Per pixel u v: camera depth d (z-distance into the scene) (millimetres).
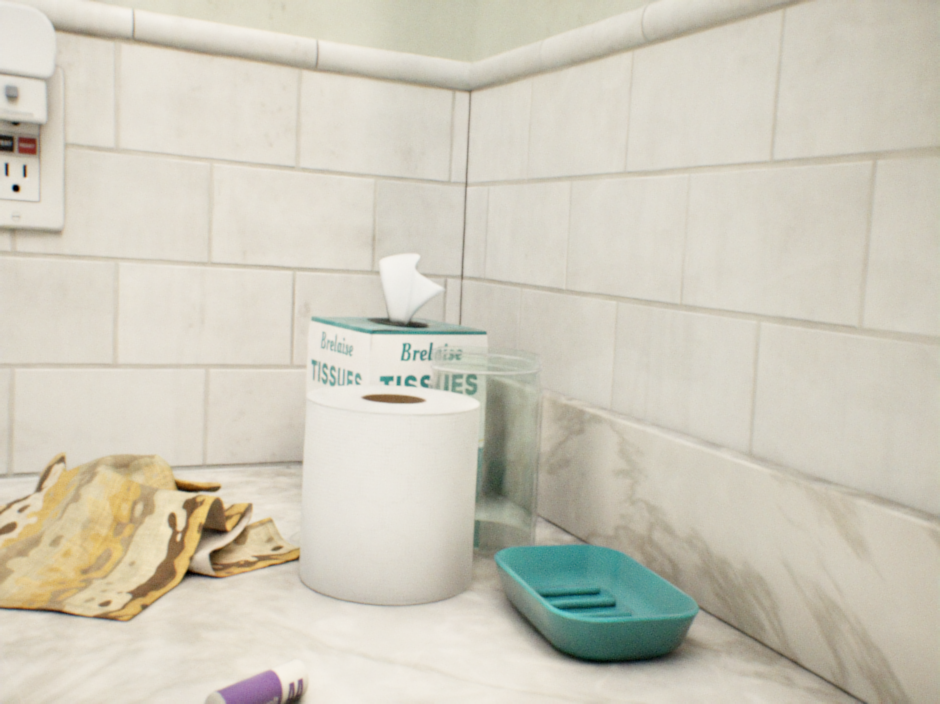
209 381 917
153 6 870
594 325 785
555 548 647
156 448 903
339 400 625
